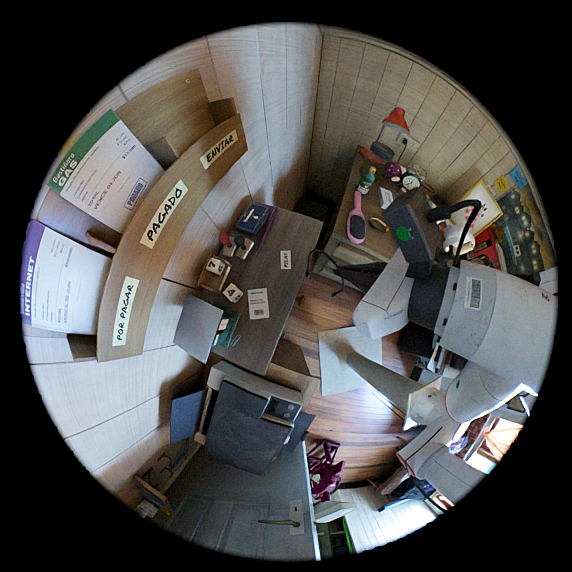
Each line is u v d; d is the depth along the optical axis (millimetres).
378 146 324
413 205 62
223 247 369
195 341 223
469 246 237
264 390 390
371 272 164
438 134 207
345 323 1123
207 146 126
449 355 518
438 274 84
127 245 96
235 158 191
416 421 279
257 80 104
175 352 323
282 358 631
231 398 343
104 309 81
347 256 547
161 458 197
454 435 105
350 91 242
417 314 100
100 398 74
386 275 131
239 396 344
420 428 900
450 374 519
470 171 227
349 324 1122
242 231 363
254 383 410
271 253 365
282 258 362
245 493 237
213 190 261
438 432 153
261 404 341
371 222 448
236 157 191
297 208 942
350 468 854
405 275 108
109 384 106
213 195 270
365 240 436
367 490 581
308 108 364
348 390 1026
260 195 478
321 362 1067
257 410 338
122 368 145
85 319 66
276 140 355
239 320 341
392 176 453
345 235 438
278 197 649
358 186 445
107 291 83
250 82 101
